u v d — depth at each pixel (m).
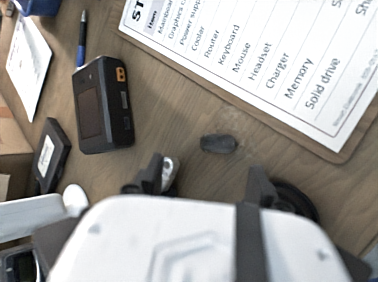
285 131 0.210
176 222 0.101
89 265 0.081
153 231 0.096
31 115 0.504
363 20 0.174
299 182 0.208
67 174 0.433
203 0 0.254
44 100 0.477
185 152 0.279
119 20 0.333
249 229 0.099
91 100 0.316
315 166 0.200
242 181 0.238
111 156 0.358
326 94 0.191
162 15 0.287
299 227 0.108
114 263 0.082
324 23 0.190
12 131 0.530
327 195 0.196
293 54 0.204
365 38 0.174
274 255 0.092
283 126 0.211
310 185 0.203
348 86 0.182
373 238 0.178
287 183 0.214
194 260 0.087
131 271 0.080
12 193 0.521
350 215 0.186
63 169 0.440
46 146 0.440
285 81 0.209
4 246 0.580
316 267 0.089
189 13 0.265
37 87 0.486
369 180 0.179
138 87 0.321
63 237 0.117
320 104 0.193
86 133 0.325
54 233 0.119
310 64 0.197
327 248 0.099
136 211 0.106
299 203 0.193
